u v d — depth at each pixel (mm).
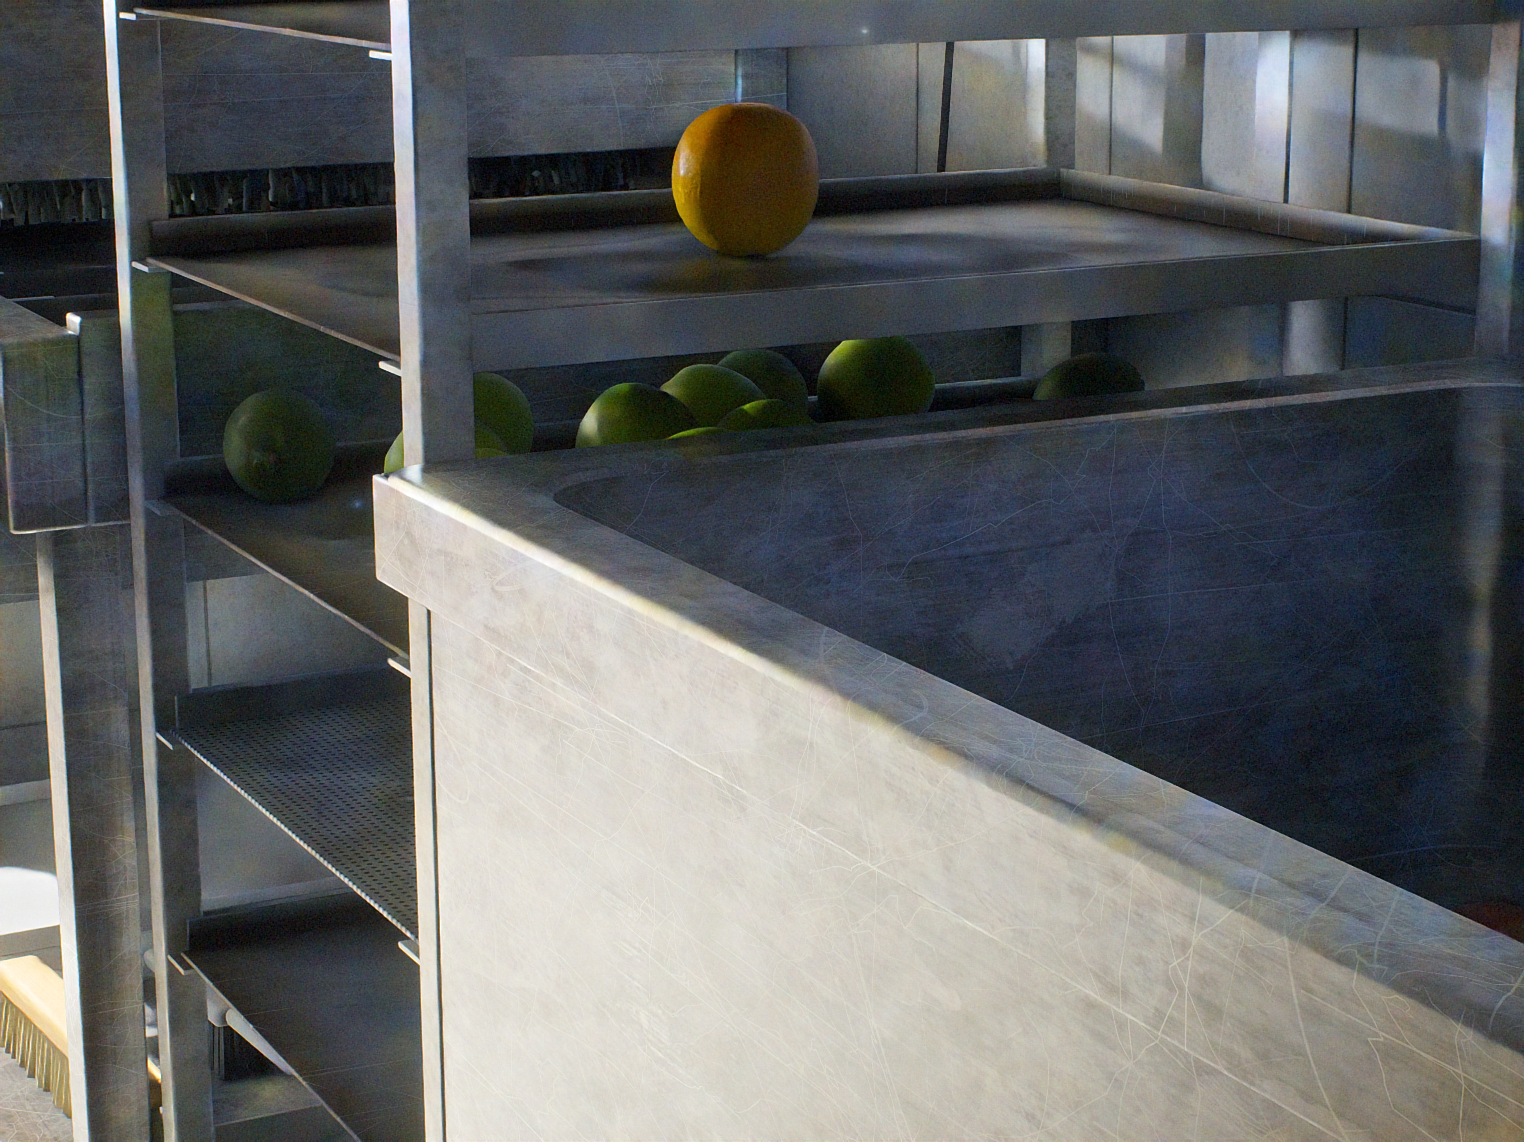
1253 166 1829
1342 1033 698
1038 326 1923
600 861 1092
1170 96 1897
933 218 1787
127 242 1627
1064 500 1358
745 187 1573
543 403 1802
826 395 1770
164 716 1693
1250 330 1758
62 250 2127
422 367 1253
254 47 2133
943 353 1930
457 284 1252
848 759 900
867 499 1309
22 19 2051
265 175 2286
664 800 1036
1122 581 1381
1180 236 1700
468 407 1266
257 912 1735
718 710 976
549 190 2501
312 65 2156
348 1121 1487
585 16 1278
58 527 1676
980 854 837
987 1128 863
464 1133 1253
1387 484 1447
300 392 1727
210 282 1526
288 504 1636
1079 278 1427
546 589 1093
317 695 1725
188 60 2112
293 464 1603
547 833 1135
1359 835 1476
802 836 946
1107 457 1366
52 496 1670
